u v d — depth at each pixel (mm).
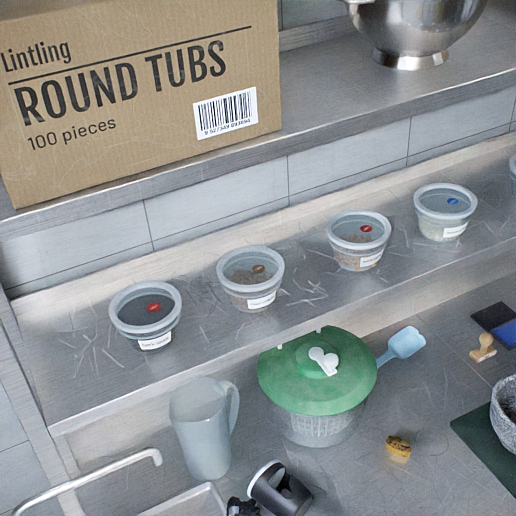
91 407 957
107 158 757
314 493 1321
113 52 692
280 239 1259
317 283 1148
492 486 1309
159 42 710
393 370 1568
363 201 1346
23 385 870
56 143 718
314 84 967
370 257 1135
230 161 823
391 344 1612
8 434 1316
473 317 1690
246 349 1041
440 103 937
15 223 734
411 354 1582
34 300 1129
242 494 1330
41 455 960
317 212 1324
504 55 1009
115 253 1190
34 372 1020
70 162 738
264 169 1241
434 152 1434
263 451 1409
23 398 883
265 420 1474
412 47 942
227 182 1218
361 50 1063
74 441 1386
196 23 719
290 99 930
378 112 892
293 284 1150
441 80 950
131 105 735
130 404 988
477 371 1549
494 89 972
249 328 1069
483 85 957
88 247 1156
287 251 1227
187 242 1214
